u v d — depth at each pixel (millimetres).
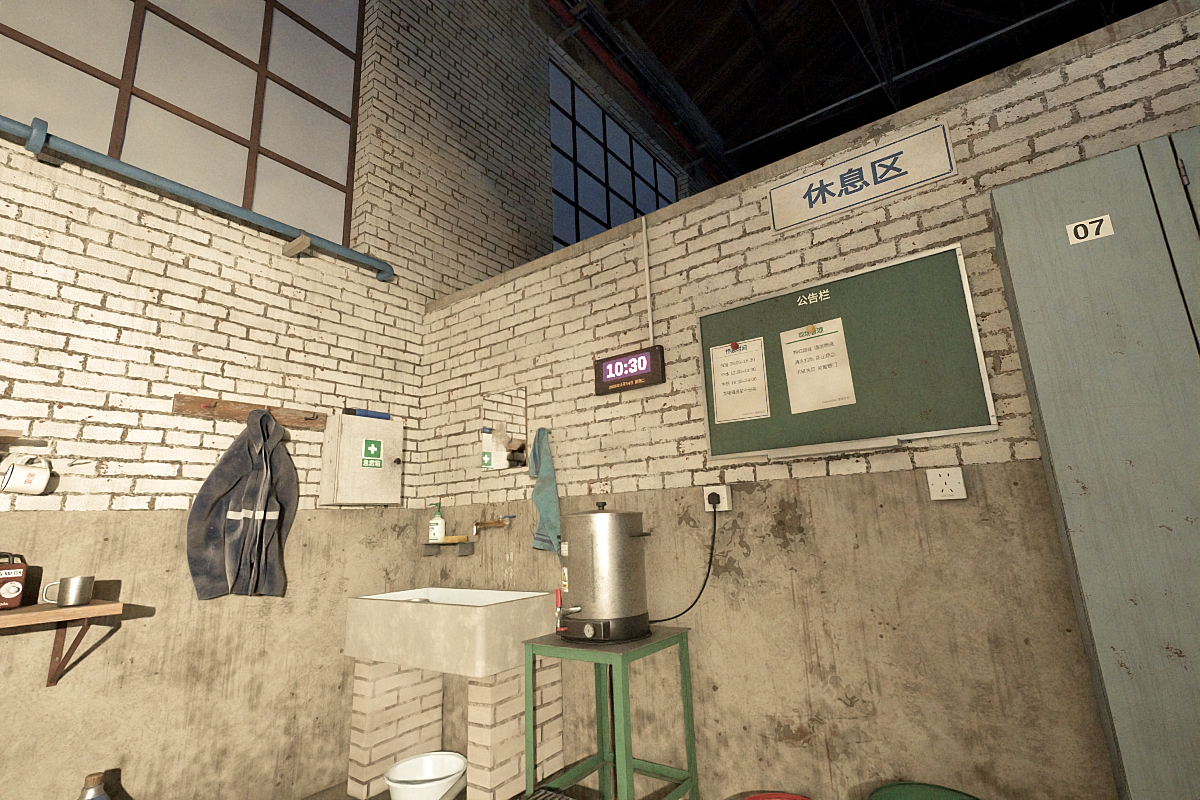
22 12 2252
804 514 1886
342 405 2859
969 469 1636
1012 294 1277
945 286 1738
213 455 2364
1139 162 1170
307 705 2489
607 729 2149
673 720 2038
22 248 2003
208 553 2262
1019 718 1484
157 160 2538
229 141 2804
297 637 2503
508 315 2926
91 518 2023
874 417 1795
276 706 2392
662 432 2265
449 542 2763
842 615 1769
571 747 2272
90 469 2046
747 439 2032
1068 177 1236
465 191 3832
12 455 1896
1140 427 1102
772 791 1806
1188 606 1027
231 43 2896
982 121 1769
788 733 1806
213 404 2373
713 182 7758
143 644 2080
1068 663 1446
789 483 1932
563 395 2611
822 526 1847
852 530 1792
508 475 2736
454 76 3938
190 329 2375
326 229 3143
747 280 2154
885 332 1817
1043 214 1251
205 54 2784
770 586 1913
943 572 1632
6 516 1859
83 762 1906
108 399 2120
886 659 1681
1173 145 1144
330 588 2653
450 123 3827
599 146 5747
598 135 5769
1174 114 1503
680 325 2298
